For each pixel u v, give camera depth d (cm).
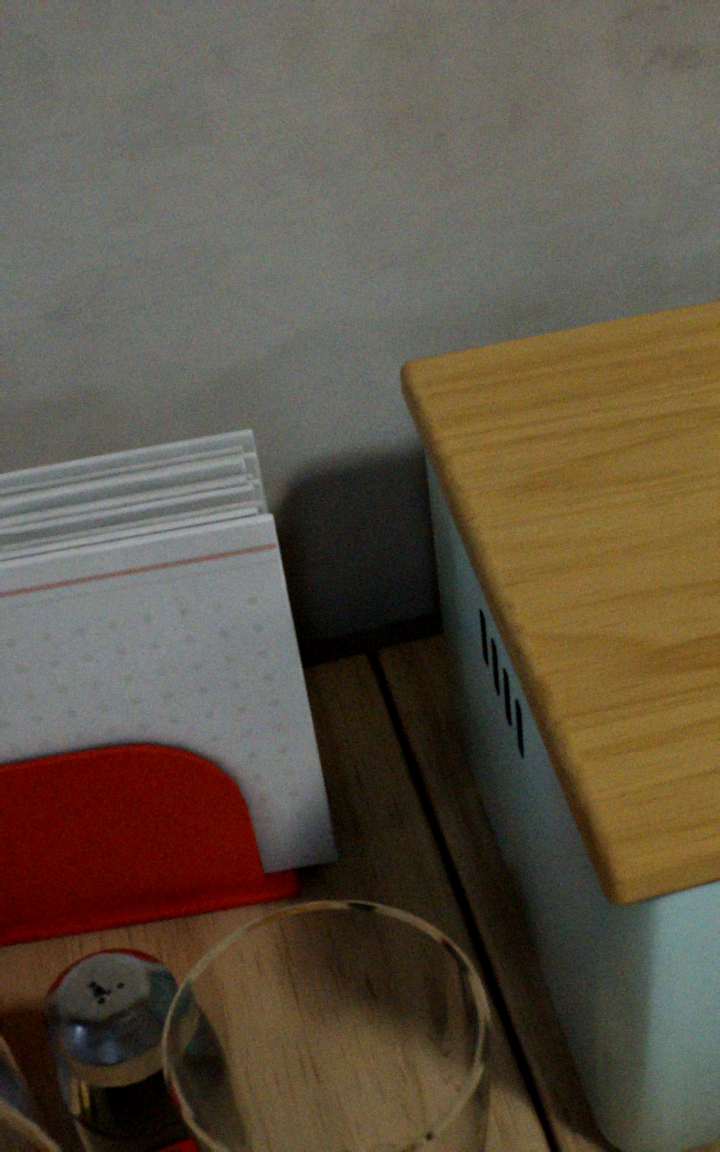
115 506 44.3
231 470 45.2
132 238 49.3
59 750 46.8
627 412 45.2
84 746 46.9
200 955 50.1
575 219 52.7
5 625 43.5
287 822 50.2
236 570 43.5
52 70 45.2
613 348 47.7
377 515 58.5
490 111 49.5
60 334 50.7
